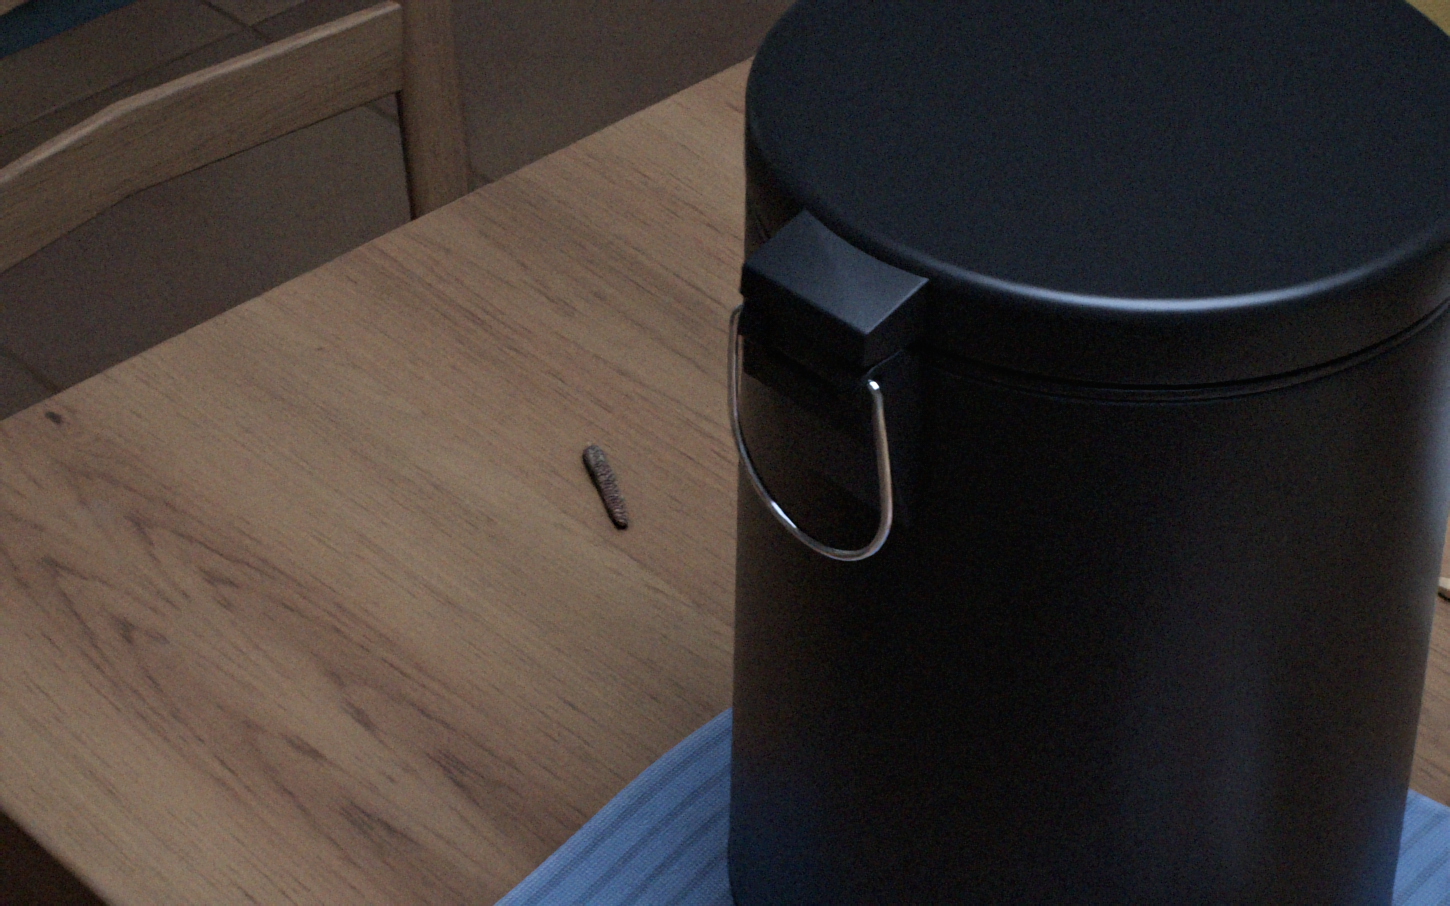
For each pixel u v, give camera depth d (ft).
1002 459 3.108
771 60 3.286
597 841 3.846
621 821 3.870
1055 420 3.069
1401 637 3.372
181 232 9.165
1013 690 3.249
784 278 3.070
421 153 6.184
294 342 4.543
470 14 9.993
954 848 3.382
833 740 3.408
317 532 4.252
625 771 3.939
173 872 3.811
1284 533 3.161
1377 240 3.073
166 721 3.995
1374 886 3.583
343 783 3.920
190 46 9.858
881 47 3.307
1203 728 3.269
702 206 4.784
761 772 3.559
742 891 3.709
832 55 3.294
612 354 4.529
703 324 4.579
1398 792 3.550
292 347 4.535
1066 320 3.006
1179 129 3.205
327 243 9.132
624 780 3.928
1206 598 3.179
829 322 3.037
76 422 4.412
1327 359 3.062
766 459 3.345
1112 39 3.324
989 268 3.032
